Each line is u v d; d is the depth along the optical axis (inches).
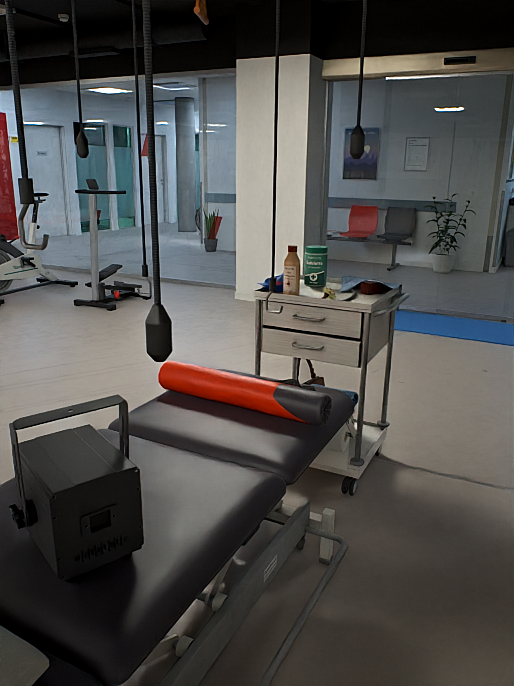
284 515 76.32
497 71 187.11
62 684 32.64
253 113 213.35
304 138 207.12
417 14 192.24
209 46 228.66
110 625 36.94
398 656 63.53
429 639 65.90
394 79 202.25
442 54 191.18
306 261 100.10
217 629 55.70
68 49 238.22
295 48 200.09
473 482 99.61
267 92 208.82
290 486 97.76
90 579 41.04
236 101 215.14
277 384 68.19
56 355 163.79
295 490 96.56
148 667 61.72
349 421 76.68
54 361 158.73
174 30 213.18
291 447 61.19
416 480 100.09
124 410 43.54
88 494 39.16
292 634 57.88
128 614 37.90
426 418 125.26
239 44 208.80
